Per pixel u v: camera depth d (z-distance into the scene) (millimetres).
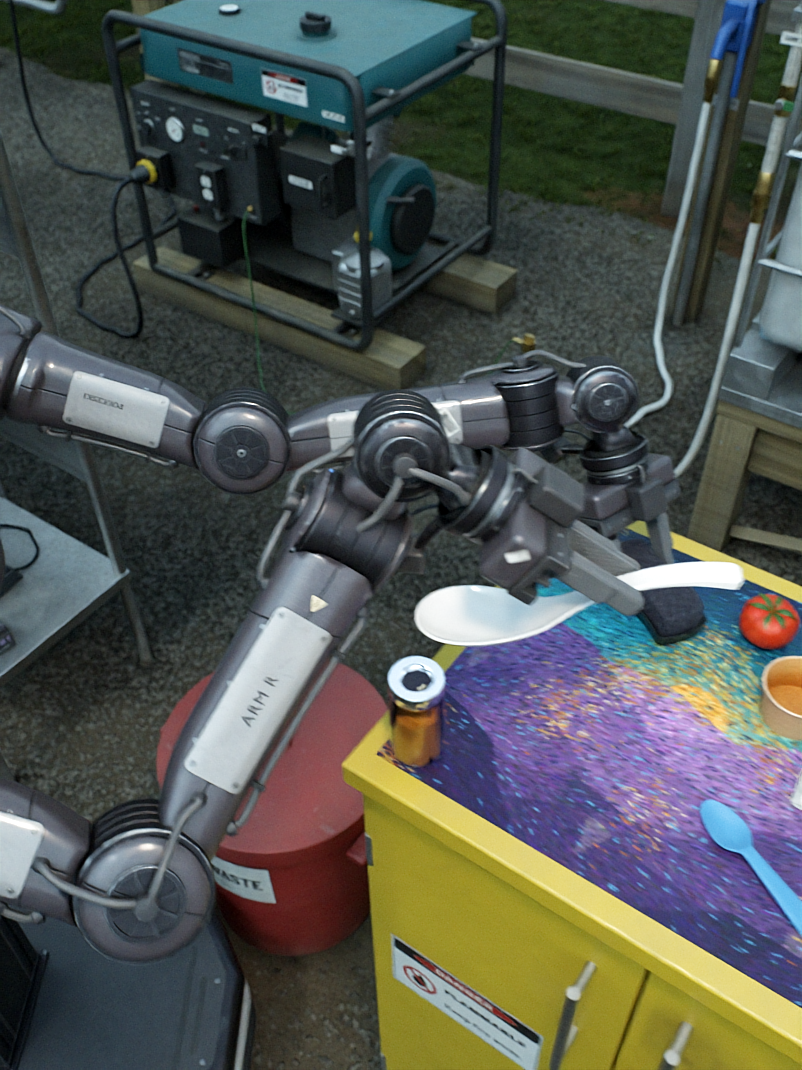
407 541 730
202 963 1576
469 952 1077
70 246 3725
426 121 4493
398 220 3022
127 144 3080
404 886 1075
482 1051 1232
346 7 2916
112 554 2075
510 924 979
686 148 3648
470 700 1016
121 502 2725
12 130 4472
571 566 743
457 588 849
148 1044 1492
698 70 3465
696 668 1041
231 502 2720
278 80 2676
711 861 889
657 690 1022
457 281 3373
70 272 3591
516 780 950
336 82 2572
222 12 2875
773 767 956
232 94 2799
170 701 2254
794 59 1878
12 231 1584
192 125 2909
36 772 2128
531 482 740
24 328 947
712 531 2515
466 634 818
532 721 997
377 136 3129
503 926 991
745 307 2110
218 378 3124
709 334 3260
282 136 3239
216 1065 1471
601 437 1024
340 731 1659
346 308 3025
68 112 4607
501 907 969
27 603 2065
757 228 2113
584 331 3286
